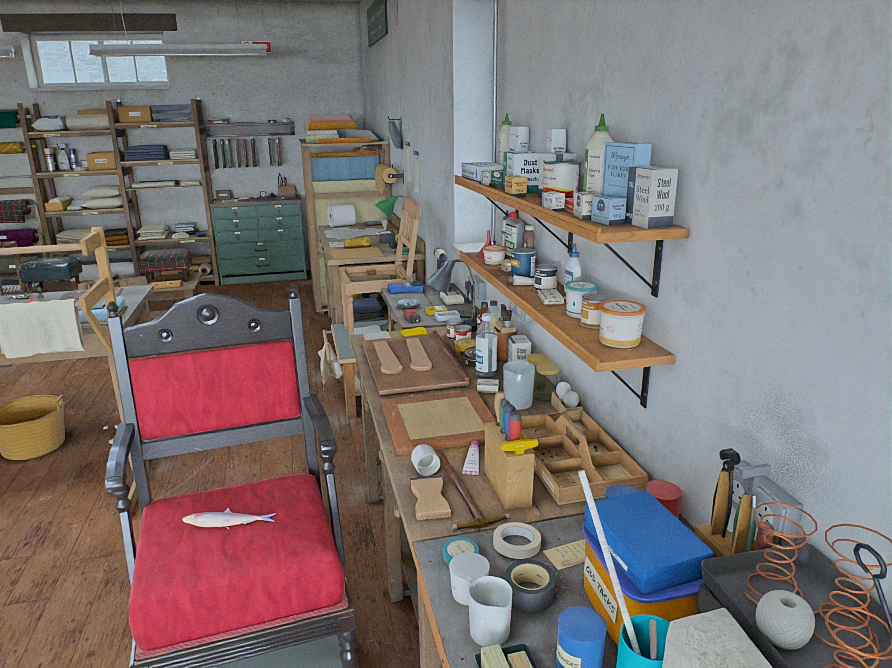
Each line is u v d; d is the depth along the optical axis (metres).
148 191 7.102
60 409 3.670
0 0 6.199
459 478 1.771
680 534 1.218
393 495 2.356
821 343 1.134
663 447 1.690
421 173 4.482
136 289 3.823
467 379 2.383
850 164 1.038
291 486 1.943
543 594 1.304
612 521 1.261
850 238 1.052
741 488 1.318
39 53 6.666
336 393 4.399
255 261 7.185
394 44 5.066
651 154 1.618
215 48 5.832
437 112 3.847
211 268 7.306
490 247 2.558
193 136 7.028
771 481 1.286
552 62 2.154
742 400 1.360
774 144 1.200
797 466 1.218
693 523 1.582
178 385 1.907
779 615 0.983
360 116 7.377
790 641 0.976
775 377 1.256
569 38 2.010
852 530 1.100
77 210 6.591
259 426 2.027
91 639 2.342
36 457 3.607
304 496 1.899
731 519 1.432
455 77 3.420
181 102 6.889
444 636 1.257
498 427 1.752
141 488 1.938
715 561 1.155
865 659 0.975
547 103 2.229
